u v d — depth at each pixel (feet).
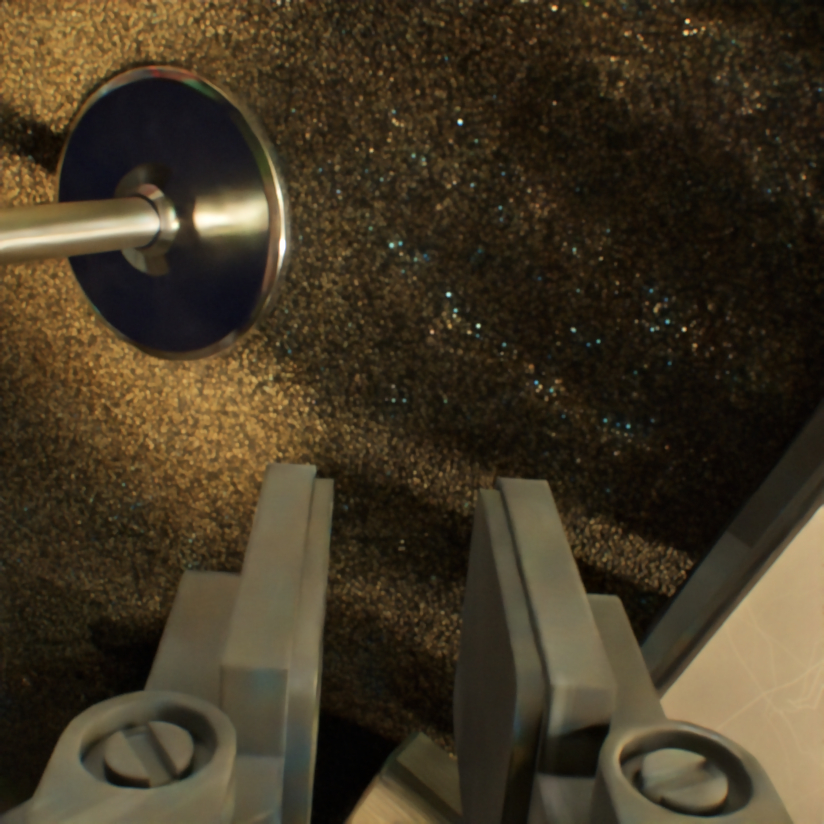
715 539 3.044
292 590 0.298
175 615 0.330
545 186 3.298
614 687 0.269
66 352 4.405
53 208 3.413
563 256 3.322
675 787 0.256
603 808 0.249
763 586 0.726
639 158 3.146
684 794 0.249
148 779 0.239
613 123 3.158
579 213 3.267
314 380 3.863
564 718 0.272
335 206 3.659
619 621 0.348
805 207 2.966
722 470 3.243
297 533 0.329
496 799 0.298
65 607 4.764
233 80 3.733
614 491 3.421
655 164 3.128
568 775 0.277
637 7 3.052
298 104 3.635
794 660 0.728
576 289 3.327
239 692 0.267
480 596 0.360
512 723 0.281
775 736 0.747
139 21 3.861
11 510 4.784
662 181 3.130
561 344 3.391
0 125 4.289
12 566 4.868
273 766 0.271
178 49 3.810
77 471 4.533
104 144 3.919
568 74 3.187
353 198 3.619
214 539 4.261
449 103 3.382
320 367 3.838
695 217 3.110
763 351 3.107
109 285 4.064
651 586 3.437
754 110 2.970
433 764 2.237
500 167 3.352
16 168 4.301
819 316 3.014
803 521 0.706
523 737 0.278
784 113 2.936
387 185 3.549
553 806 0.266
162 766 0.248
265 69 3.664
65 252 3.455
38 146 4.221
